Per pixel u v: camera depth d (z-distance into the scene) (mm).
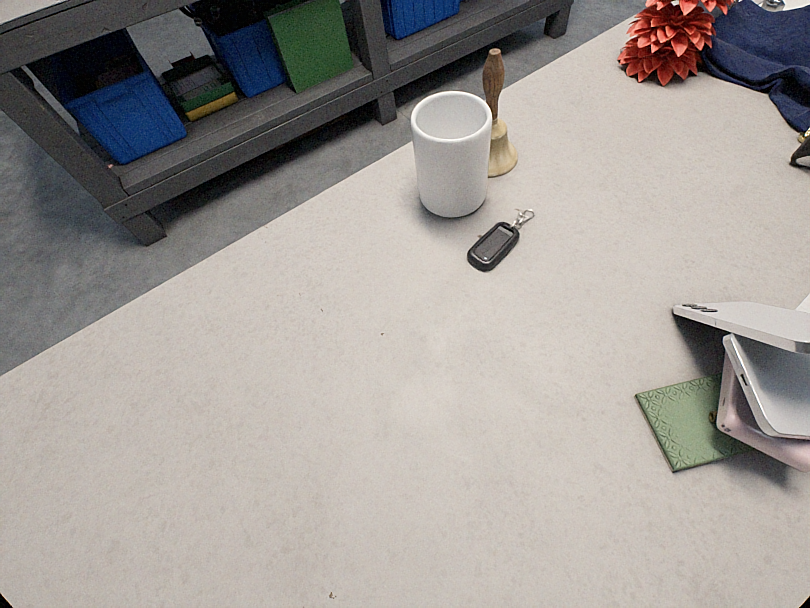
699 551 313
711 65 640
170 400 422
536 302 448
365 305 466
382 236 520
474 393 398
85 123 1411
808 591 286
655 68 632
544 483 349
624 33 739
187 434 400
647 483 342
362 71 1801
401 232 521
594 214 509
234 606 320
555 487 347
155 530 355
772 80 606
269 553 338
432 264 489
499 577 316
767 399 301
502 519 337
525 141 597
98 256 1704
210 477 376
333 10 1601
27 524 366
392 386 410
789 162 529
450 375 411
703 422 357
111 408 423
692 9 561
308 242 526
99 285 1615
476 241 502
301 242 527
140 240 1672
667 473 344
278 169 1911
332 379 419
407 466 367
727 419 324
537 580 312
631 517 329
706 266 453
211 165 1633
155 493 372
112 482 381
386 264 495
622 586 305
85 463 393
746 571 302
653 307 432
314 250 518
